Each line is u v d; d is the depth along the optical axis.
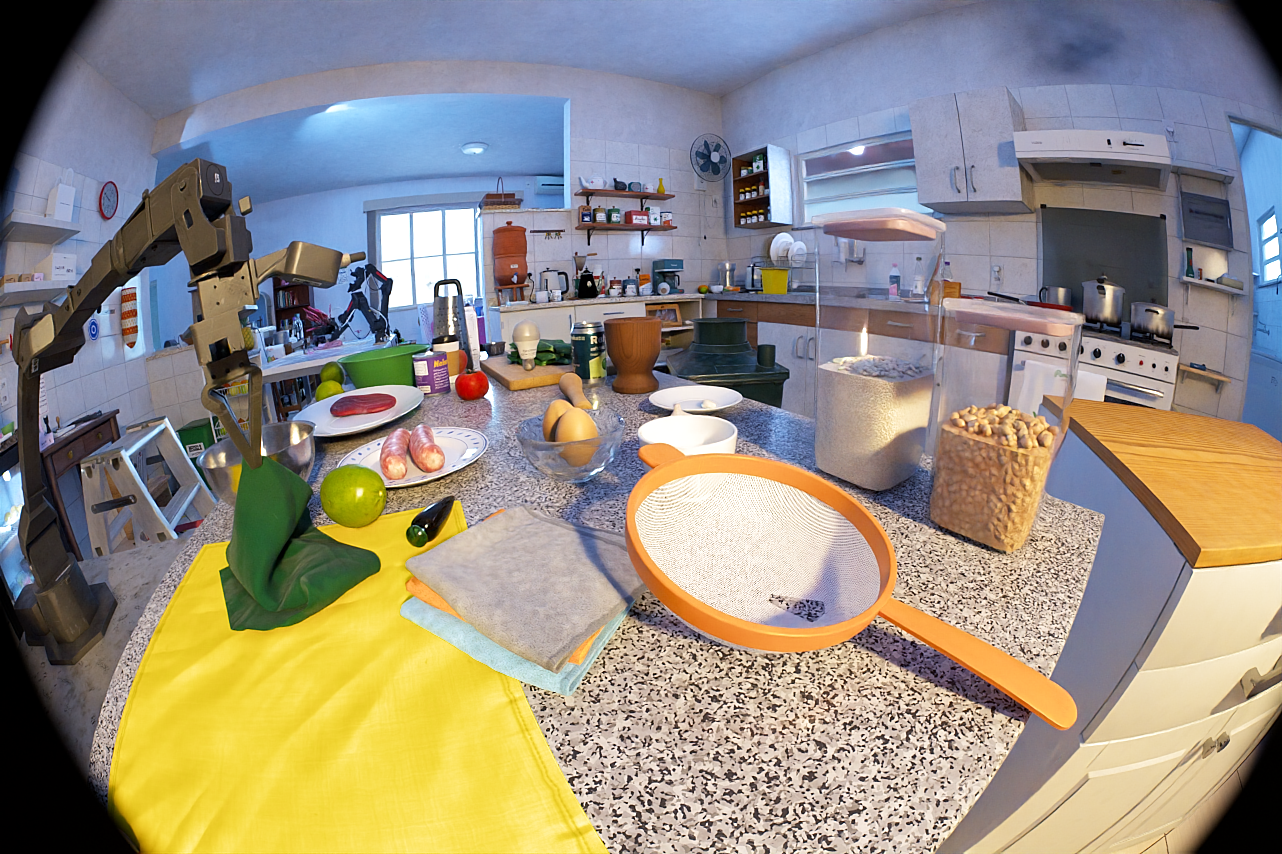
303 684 0.146
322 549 0.243
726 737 0.154
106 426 0.767
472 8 1.747
